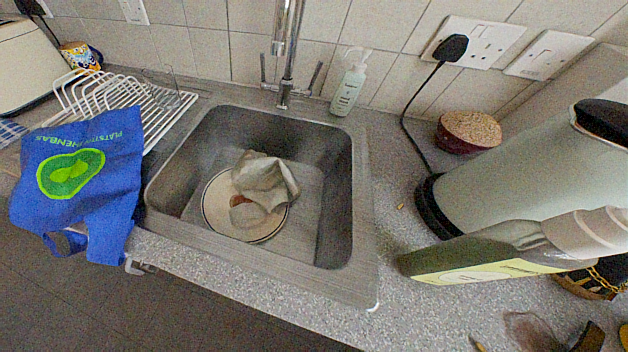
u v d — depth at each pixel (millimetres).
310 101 562
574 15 291
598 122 173
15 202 315
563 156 183
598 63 298
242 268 280
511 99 415
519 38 337
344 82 445
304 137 547
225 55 561
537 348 217
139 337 888
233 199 537
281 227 493
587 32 299
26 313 928
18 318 913
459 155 429
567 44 314
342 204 394
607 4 269
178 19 521
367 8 382
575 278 250
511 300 251
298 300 256
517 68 365
